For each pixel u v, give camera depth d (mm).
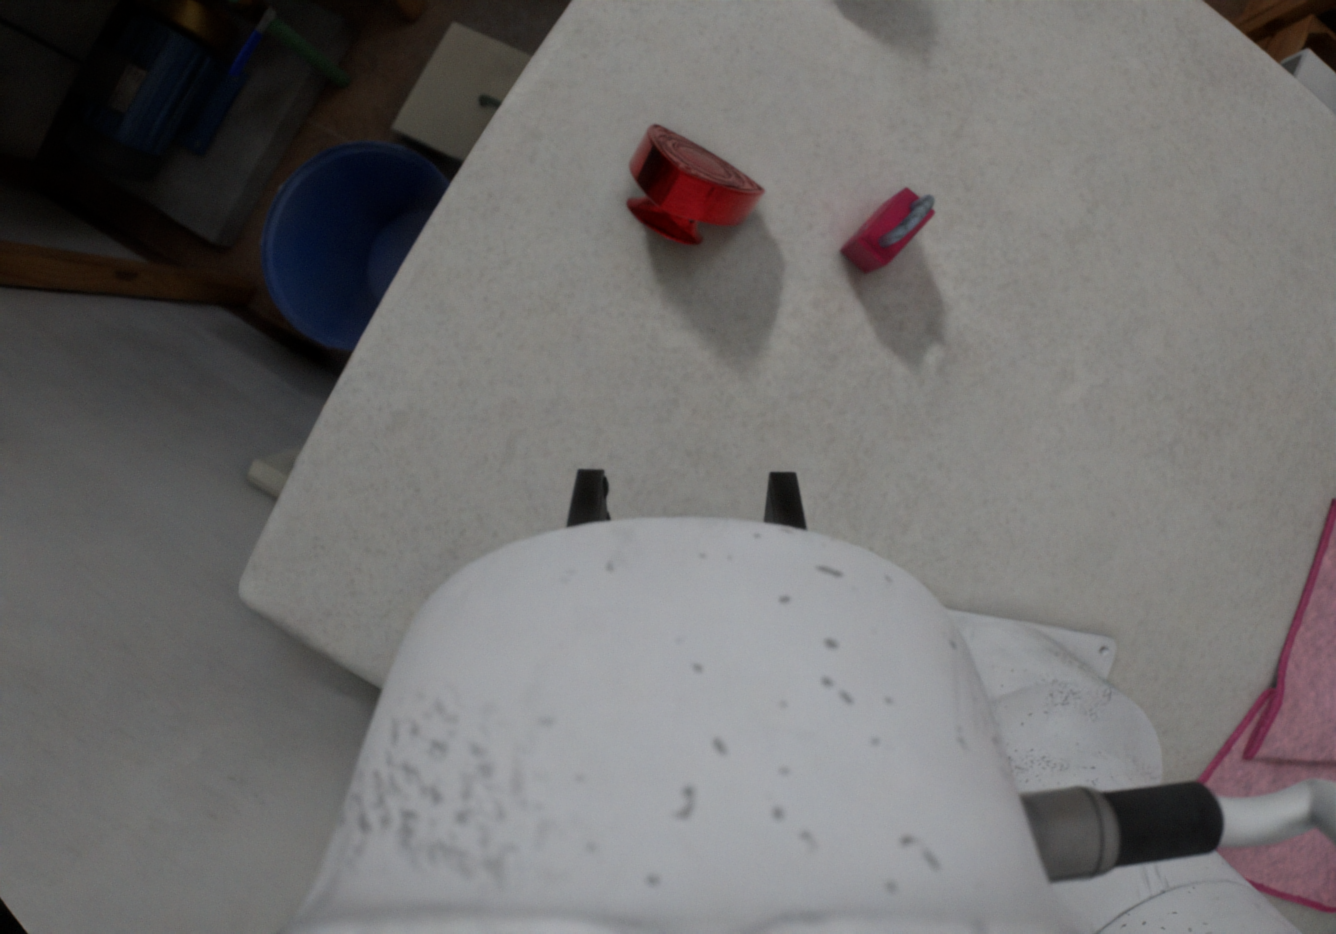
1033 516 335
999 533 335
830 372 325
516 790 55
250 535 541
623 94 308
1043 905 52
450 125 995
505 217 314
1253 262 320
